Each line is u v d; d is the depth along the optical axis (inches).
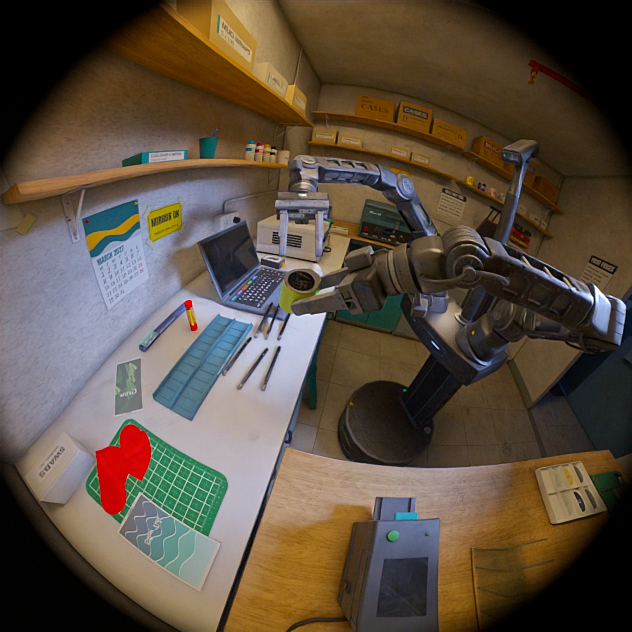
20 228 5.16
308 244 42.33
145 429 13.12
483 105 31.90
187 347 21.98
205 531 8.25
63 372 10.70
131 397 15.03
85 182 6.38
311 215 17.63
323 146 66.31
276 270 38.06
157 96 10.73
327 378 65.73
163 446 12.61
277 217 17.36
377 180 21.79
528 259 7.64
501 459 41.93
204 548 7.15
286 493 12.35
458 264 8.22
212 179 29.01
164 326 23.11
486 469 13.46
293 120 36.43
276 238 42.73
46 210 6.64
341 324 88.10
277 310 27.96
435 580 4.42
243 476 12.82
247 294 30.80
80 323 12.92
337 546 9.06
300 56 28.51
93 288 14.14
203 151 19.80
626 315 34.62
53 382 9.42
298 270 15.09
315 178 17.22
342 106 55.78
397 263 10.22
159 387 16.60
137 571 4.35
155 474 10.41
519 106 23.48
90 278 13.44
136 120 10.50
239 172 35.66
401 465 38.68
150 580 4.26
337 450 47.44
